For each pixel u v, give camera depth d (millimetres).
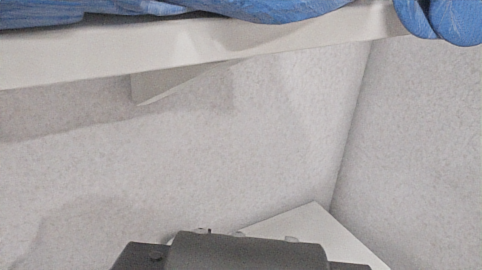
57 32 134
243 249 140
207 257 135
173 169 553
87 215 515
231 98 546
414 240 656
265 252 139
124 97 460
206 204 625
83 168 478
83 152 467
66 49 138
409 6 204
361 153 717
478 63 506
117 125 473
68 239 517
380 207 706
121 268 160
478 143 529
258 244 144
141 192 543
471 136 535
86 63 144
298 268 133
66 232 510
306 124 658
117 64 150
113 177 507
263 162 648
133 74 435
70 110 434
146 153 516
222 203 644
